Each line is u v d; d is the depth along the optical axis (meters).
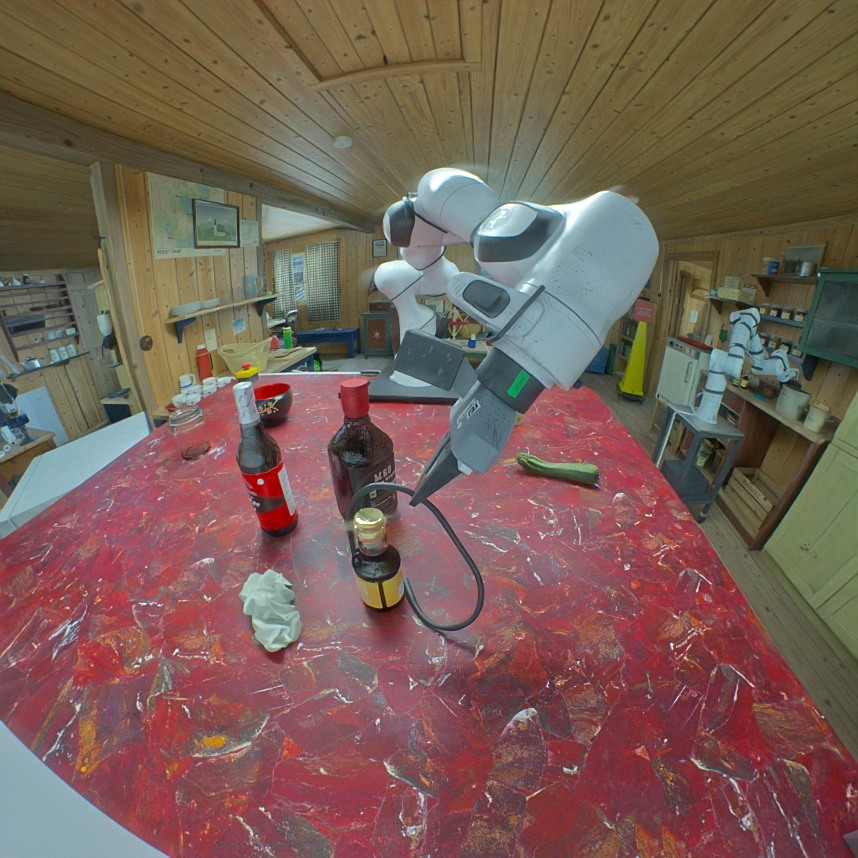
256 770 0.164
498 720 0.229
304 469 0.628
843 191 0.667
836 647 0.668
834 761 0.109
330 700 0.243
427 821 0.144
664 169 1.162
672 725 0.187
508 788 0.166
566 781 0.165
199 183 1.164
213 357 1.714
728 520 1.600
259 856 0.107
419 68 0.673
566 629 0.322
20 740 0.114
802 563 0.937
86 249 1.747
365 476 0.429
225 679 0.238
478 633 0.329
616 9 0.360
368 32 0.500
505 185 2.162
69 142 0.506
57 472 0.646
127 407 1.484
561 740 0.201
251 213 1.707
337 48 0.551
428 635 0.327
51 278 1.890
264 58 0.534
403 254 0.741
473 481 0.604
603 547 0.439
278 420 0.805
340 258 4.609
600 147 1.141
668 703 0.208
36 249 1.309
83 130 0.530
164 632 0.266
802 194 0.826
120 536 0.390
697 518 1.617
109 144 0.634
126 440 0.873
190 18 0.341
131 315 1.022
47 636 0.203
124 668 0.209
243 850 0.108
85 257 1.940
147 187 0.878
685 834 0.108
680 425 2.303
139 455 0.643
